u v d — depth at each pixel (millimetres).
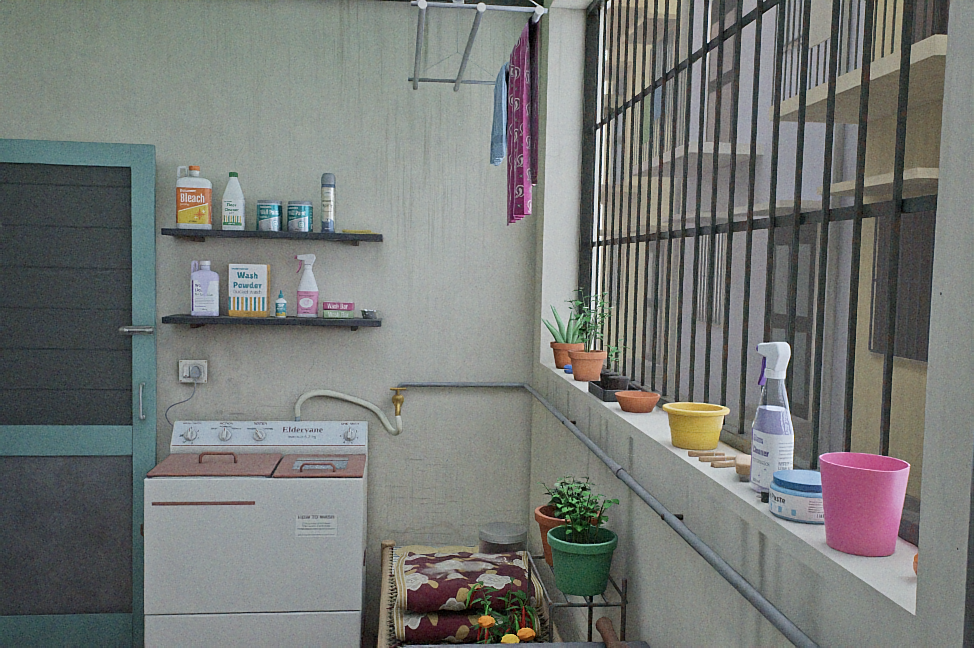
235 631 3290
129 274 3548
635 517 2151
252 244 3678
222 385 3706
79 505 3587
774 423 1497
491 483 3846
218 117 3631
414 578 2813
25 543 3577
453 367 3795
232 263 3676
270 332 3710
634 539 2157
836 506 1213
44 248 3511
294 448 3627
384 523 3812
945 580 942
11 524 3566
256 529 3272
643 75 2760
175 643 3272
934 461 963
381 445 3788
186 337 3678
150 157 3511
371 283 3737
